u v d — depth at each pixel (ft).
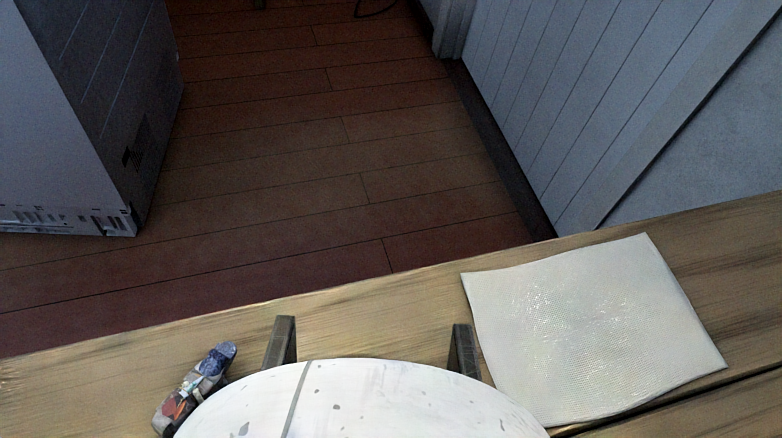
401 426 0.248
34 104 3.159
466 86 6.047
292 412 0.256
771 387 1.326
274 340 0.367
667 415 1.254
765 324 1.428
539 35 4.660
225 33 6.086
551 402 1.235
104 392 1.139
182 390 1.074
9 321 3.958
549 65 4.597
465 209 5.046
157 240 4.482
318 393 0.266
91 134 3.461
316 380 0.276
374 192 5.036
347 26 6.417
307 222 4.758
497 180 5.299
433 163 5.329
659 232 1.566
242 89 5.608
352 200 4.953
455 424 0.257
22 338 3.899
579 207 4.548
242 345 1.232
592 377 1.282
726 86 2.716
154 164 4.687
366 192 5.025
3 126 3.312
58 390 1.131
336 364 0.290
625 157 3.473
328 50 6.125
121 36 3.862
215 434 0.260
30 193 3.915
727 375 1.330
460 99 5.911
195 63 5.750
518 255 1.463
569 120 4.462
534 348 1.308
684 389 1.296
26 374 1.142
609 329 1.362
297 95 5.652
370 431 0.244
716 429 1.248
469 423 0.261
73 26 3.185
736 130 2.706
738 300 1.462
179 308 4.166
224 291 4.291
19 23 2.685
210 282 4.321
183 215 4.650
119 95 3.874
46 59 2.893
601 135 4.103
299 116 5.482
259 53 5.960
